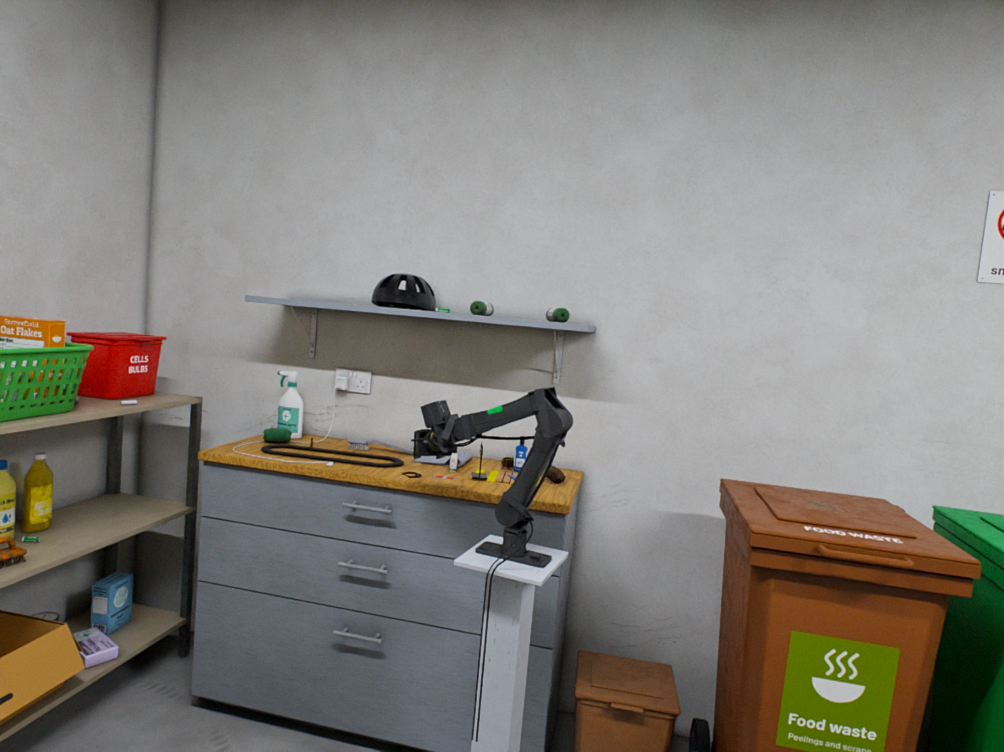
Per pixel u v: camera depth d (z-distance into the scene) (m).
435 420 1.685
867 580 1.483
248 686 2.117
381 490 1.977
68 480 2.361
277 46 2.457
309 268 2.480
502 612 1.598
